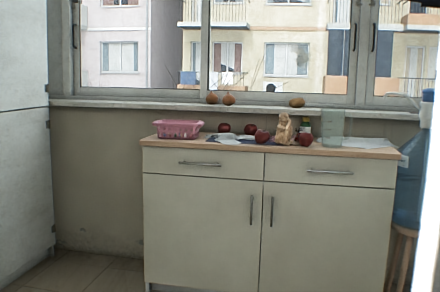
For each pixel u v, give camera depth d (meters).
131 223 2.484
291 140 1.925
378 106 2.181
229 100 2.193
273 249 1.928
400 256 2.212
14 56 2.022
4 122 1.981
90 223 2.539
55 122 2.475
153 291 2.137
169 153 1.950
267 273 1.953
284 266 1.931
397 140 2.121
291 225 1.894
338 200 1.835
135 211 2.467
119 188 2.463
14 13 1.995
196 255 2.007
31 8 2.126
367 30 2.130
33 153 2.229
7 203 2.031
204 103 2.357
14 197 2.084
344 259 1.872
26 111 2.148
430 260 0.466
